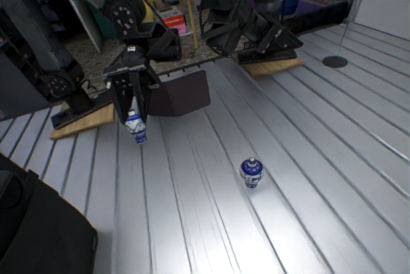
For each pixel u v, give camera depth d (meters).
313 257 0.276
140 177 0.414
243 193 0.368
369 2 0.705
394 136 0.392
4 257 0.178
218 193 0.363
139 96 0.387
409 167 0.344
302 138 0.422
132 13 0.372
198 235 0.318
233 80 0.618
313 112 0.471
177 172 0.409
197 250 0.303
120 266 0.303
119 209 0.370
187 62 2.662
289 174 0.368
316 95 0.511
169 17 2.596
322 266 0.267
